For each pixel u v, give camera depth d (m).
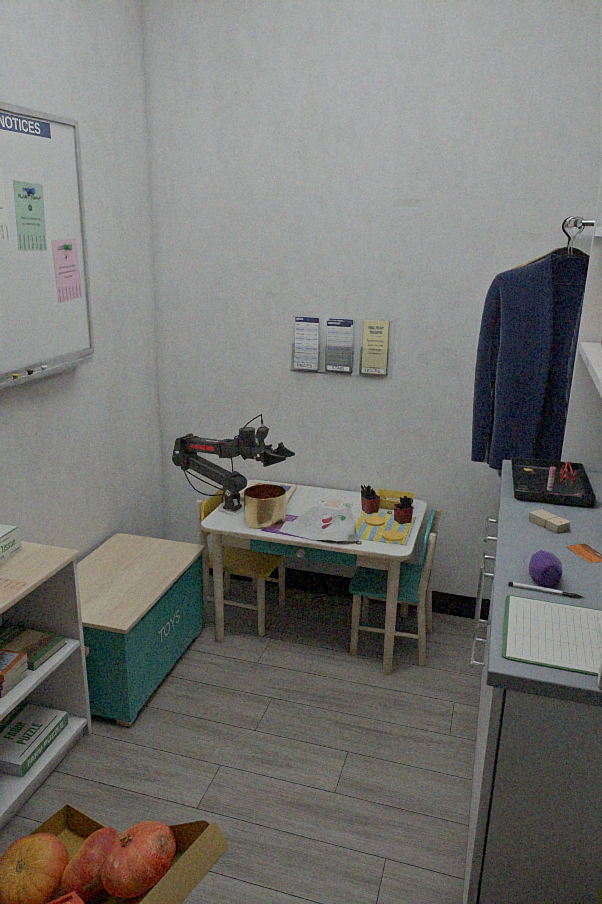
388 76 2.503
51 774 2.131
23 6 2.071
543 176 2.453
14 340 2.168
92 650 2.265
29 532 2.362
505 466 2.171
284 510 2.635
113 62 2.541
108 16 2.482
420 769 2.176
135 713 2.343
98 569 2.565
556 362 2.225
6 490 2.227
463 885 1.796
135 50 2.671
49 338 2.332
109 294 2.677
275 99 2.638
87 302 2.513
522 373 2.228
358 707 2.451
